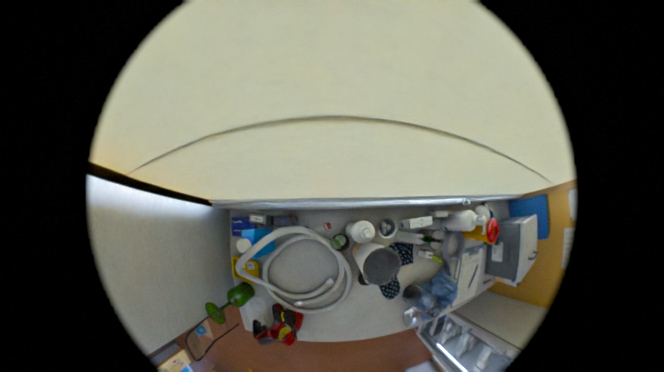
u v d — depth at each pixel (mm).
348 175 186
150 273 113
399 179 202
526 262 183
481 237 333
